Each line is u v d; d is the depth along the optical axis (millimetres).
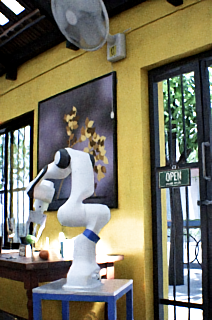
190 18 2371
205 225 2303
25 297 3472
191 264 8890
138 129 2621
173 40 2457
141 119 2610
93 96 2933
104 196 2778
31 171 3606
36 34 3403
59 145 3190
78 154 2074
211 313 2239
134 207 2602
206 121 2355
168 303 2469
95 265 1890
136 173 2609
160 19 2544
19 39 3518
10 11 3237
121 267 2650
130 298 2015
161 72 2614
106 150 2793
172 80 5618
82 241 1875
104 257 2368
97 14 2544
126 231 2639
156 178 2595
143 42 2640
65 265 2160
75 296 1718
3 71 3947
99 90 2890
